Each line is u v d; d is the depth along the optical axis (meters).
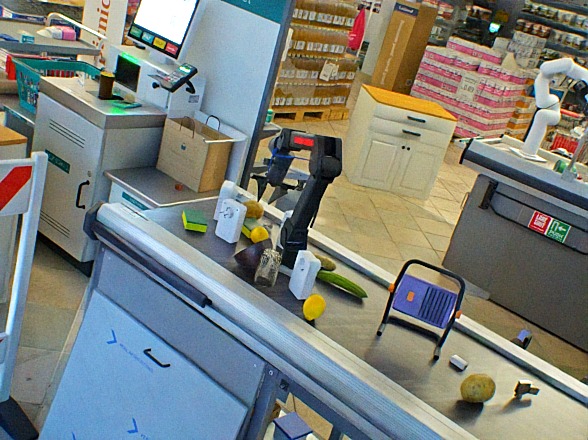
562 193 4.127
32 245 2.247
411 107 5.955
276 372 1.875
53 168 3.386
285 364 1.806
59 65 3.776
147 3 3.479
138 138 3.296
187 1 3.342
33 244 2.248
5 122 3.712
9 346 2.370
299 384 1.813
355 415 1.690
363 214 5.456
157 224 2.178
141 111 3.285
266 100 3.358
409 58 10.003
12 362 2.413
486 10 13.387
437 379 1.826
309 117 7.943
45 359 2.809
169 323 2.098
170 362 2.087
